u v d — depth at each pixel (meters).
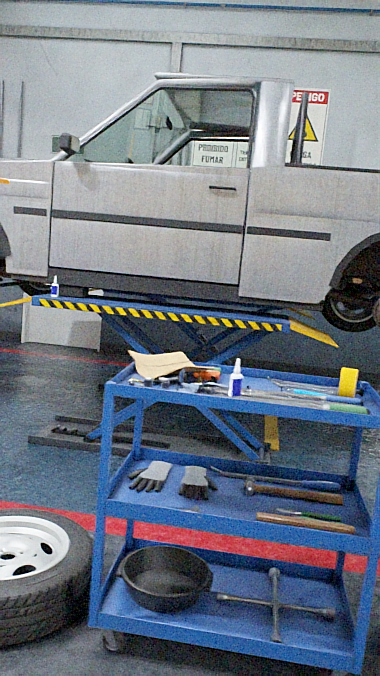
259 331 3.232
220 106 3.777
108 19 5.983
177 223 3.198
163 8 5.893
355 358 6.105
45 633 1.731
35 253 3.341
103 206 3.248
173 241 3.220
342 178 3.051
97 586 1.641
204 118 4.150
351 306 4.622
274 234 3.135
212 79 3.225
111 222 3.259
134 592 1.766
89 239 3.284
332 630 1.740
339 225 3.090
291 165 3.077
